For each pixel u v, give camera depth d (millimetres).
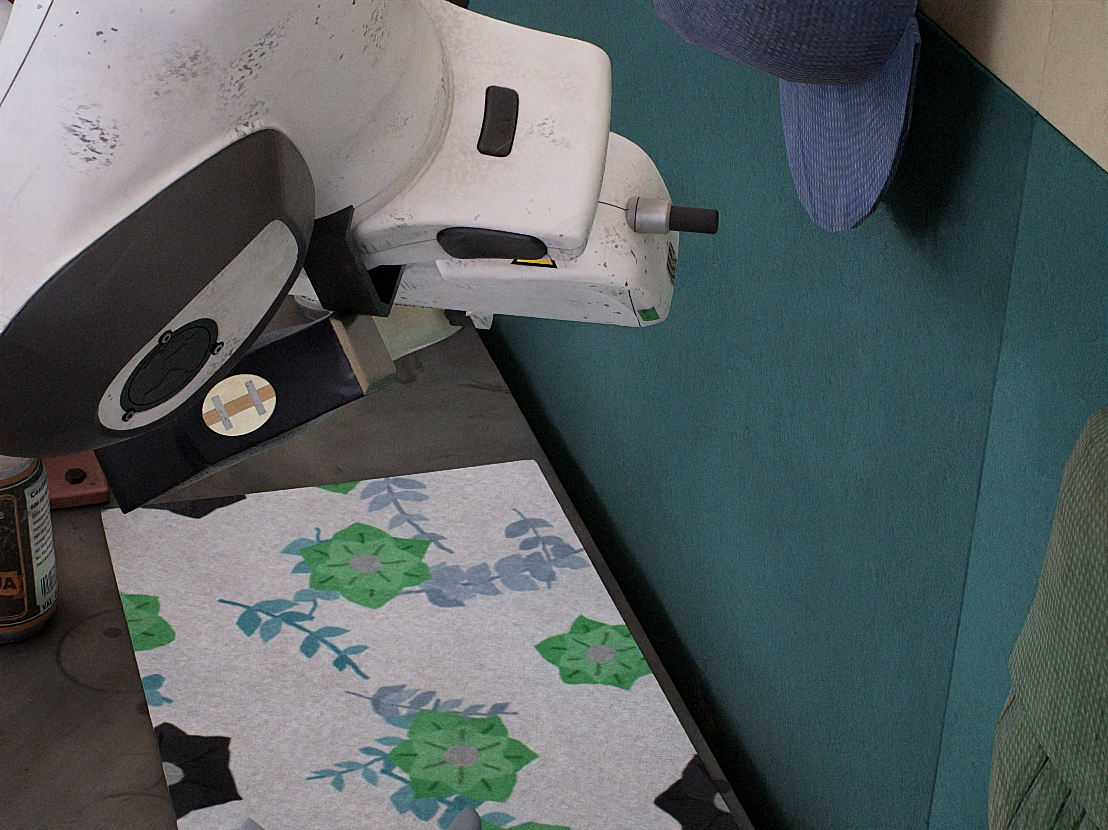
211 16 554
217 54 565
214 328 612
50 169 567
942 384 1053
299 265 628
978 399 1019
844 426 1169
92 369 582
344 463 1621
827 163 1039
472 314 841
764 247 1244
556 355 1660
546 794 1321
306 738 1356
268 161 594
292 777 1326
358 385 699
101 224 574
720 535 1368
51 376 580
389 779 1327
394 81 632
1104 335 906
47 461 1587
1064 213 925
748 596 1335
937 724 1103
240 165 588
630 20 1412
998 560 1019
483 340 1859
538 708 1388
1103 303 904
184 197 581
